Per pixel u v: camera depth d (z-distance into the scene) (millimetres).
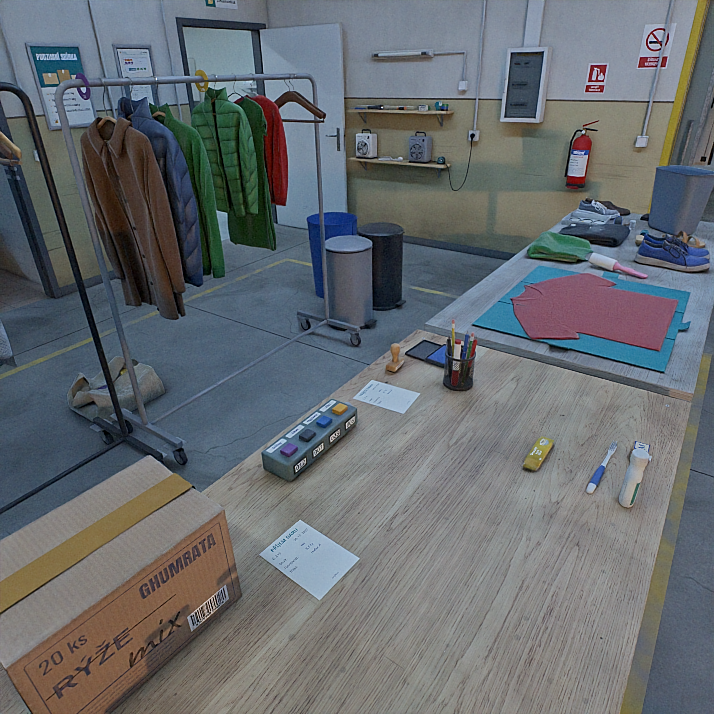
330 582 863
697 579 1827
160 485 790
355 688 713
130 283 2305
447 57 4483
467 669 733
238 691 712
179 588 722
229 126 2332
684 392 1351
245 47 7001
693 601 1751
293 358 3322
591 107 4017
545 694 700
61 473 2193
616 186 4144
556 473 1086
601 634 773
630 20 3653
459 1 4242
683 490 2214
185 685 721
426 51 4503
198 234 2161
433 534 950
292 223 6130
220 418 2757
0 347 1646
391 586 855
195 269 2222
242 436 2616
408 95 4826
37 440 2618
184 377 3140
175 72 4663
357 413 1293
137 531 711
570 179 4171
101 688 662
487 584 855
